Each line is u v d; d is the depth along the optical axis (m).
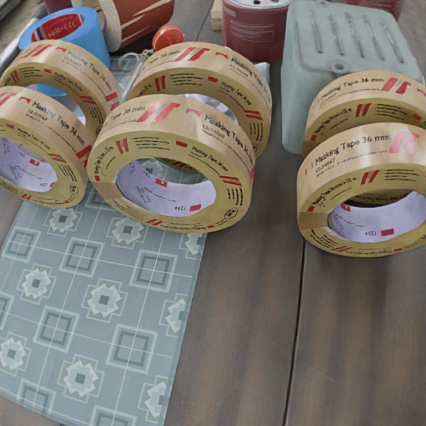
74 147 0.293
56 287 0.318
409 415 0.241
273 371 0.274
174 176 0.382
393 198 0.336
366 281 0.311
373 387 0.259
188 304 0.306
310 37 0.341
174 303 0.307
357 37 0.338
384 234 0.301
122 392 0.267
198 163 0.258
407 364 0.266
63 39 0.416
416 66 0.316
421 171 0.221
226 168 0.258
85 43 0.429
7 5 2.256
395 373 0.264
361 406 0.252
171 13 0.501
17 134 0.273
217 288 0.315
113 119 0.261
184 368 0.278
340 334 0.287
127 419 0.254
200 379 0.273
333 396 0.259
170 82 0.288
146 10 0.460
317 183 0.250
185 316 0.301
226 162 0.252
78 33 0.420
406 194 0.326
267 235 0.341
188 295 0.311
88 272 0.326
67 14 0.460
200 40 0.525
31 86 0.360
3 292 0.315
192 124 0.244
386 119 0.267
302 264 0.325
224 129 0.257
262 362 0.278
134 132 0.241
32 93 0.277
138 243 0.340
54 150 0.281
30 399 0.260
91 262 0.331
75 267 0.329
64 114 0.288
